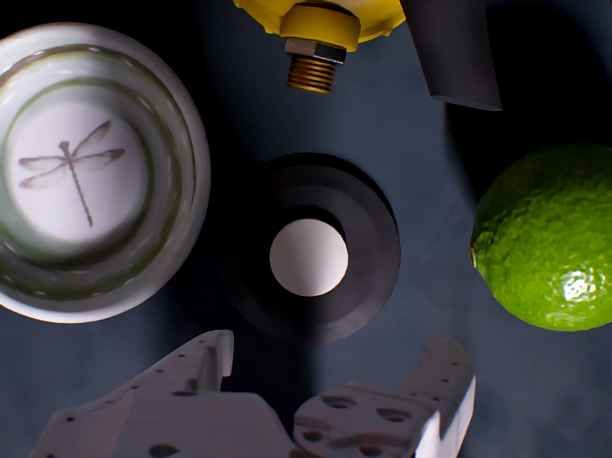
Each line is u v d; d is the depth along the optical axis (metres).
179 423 0.133
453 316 0.284
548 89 0.278
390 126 0.283
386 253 0.280
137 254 0.279
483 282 0.282
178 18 0.287
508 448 0.284
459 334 0.284
